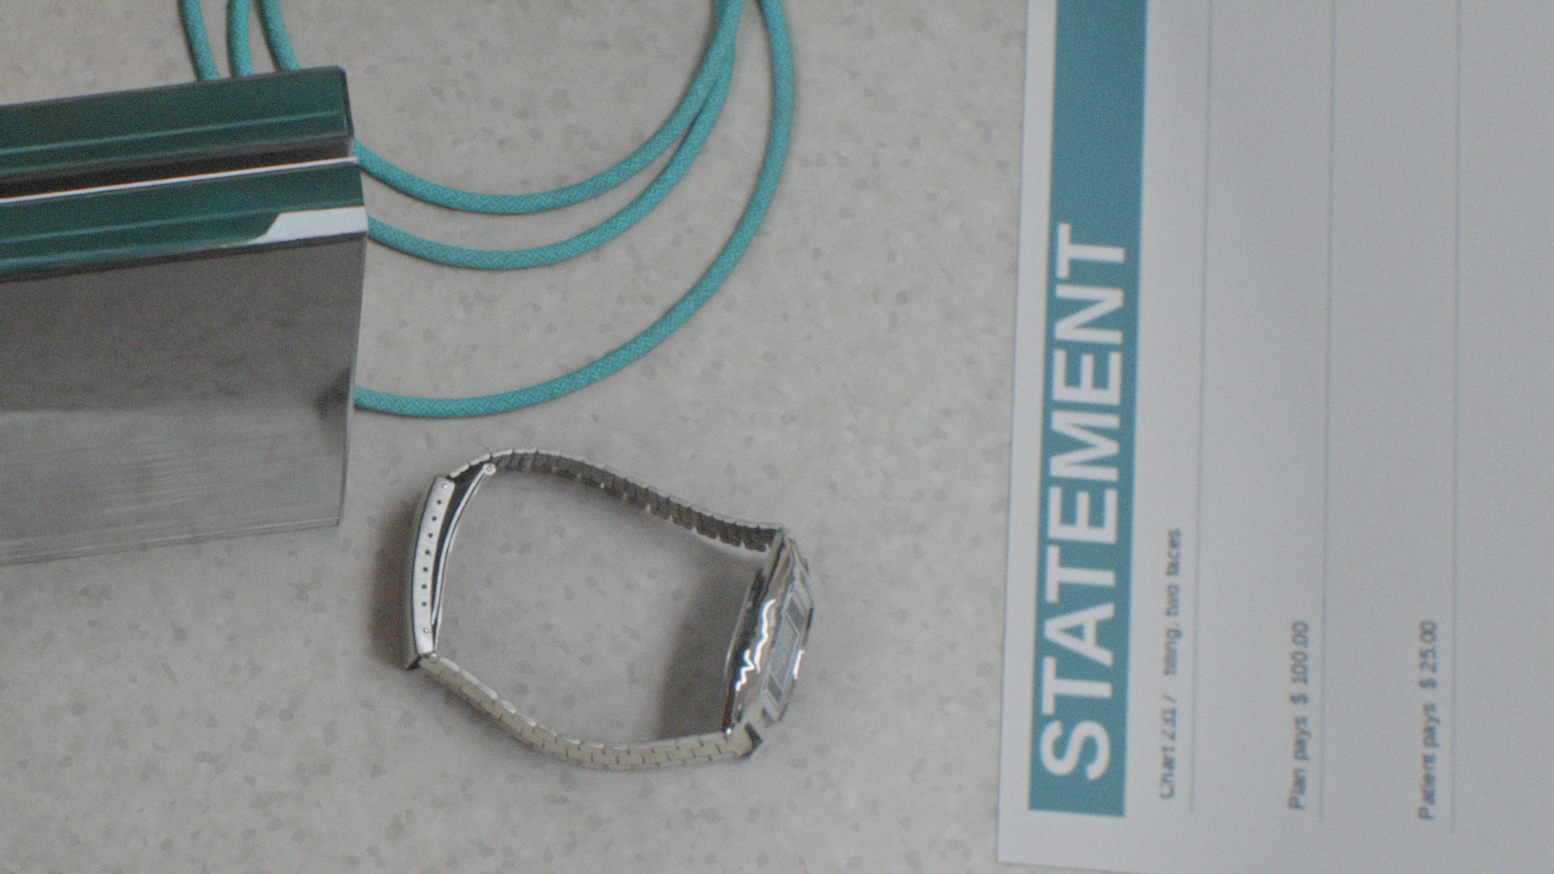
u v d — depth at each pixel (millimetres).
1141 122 647
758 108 650
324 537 632
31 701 626
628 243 644
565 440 636
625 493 634
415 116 650
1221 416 635
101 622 629
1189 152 646
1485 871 616
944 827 619
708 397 637
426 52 653
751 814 620
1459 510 630
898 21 653
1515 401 635
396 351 640
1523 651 624
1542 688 623
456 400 634
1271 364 637
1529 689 623
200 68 649
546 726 624
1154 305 639
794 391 638
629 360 636
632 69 652
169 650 628
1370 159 645
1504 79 649
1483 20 651
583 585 630
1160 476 632
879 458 635
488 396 635
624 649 627
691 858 619
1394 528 630
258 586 630
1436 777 620
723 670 626
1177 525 630
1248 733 622
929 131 648
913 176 646
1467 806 618
